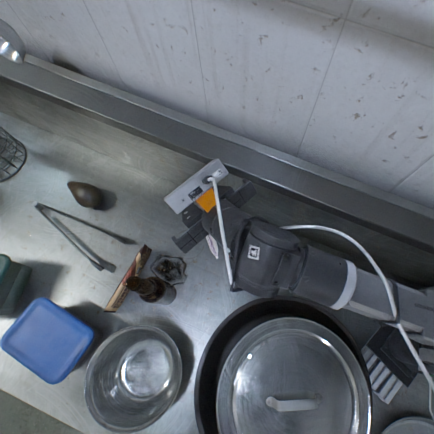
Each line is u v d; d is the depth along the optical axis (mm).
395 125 364
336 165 488
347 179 469
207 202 343
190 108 511
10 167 783
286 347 507
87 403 515
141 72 476
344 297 258
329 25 288
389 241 579
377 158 432
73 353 543
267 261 257
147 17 370
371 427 598
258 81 391
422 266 623
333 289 257
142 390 596
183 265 708
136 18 379
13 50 426
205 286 691
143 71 472
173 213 761
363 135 402
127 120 487
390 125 368
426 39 264
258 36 330
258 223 284
